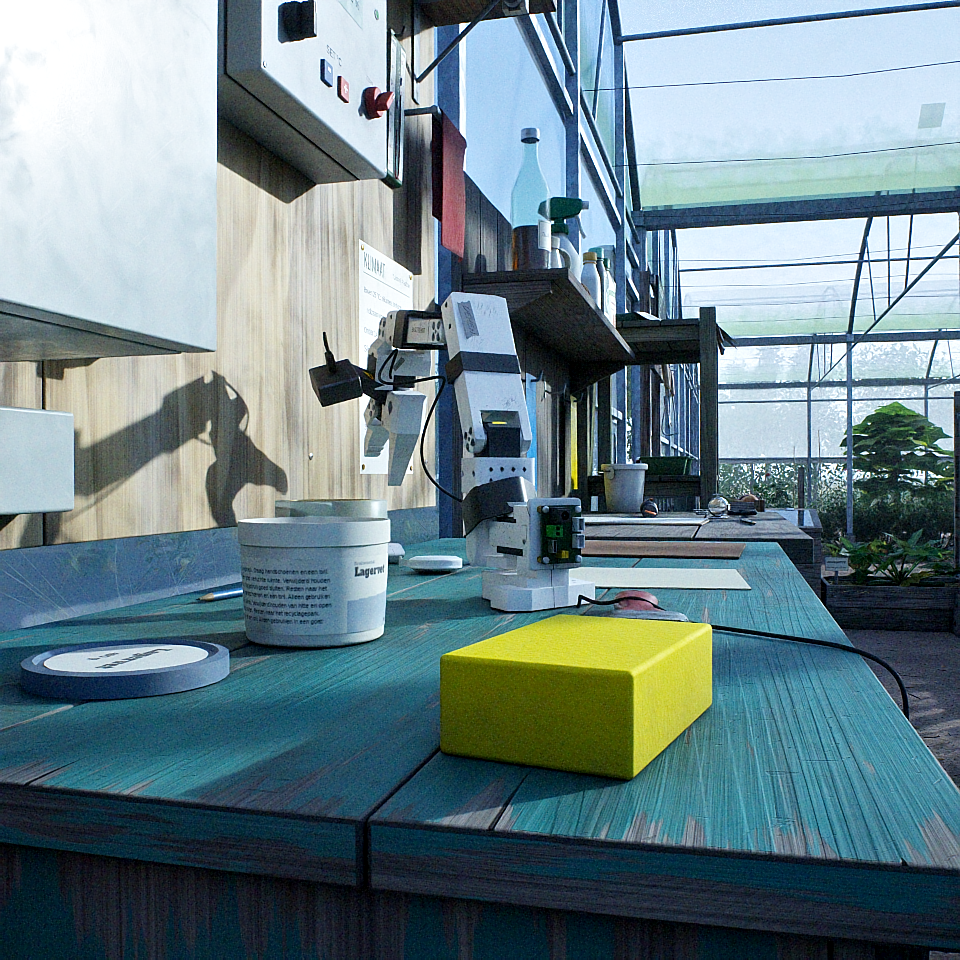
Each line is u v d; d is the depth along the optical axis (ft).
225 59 2.559
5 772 1.017
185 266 1.721
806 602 2.369
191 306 1.740
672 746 1.111
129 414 2.429
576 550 2.270
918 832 0.832
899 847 0.799
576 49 11.656
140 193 1.586
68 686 1.355
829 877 0.777
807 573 20.063
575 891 0.831
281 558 1.750
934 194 18.593
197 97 1.757
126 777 1.003
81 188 1.439
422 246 4.774
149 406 2.514
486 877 0.851
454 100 6.482
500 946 0.889
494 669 1.048
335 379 3.013
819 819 0.868
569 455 8.762
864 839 0.818
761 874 0.791
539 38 9.570
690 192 19.700
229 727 1.208
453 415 5.263
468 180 5.381
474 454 5.491
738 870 0.796
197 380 2.744
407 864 0.871
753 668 1.560
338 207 3.743
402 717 1.258
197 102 1.757
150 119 1.613
